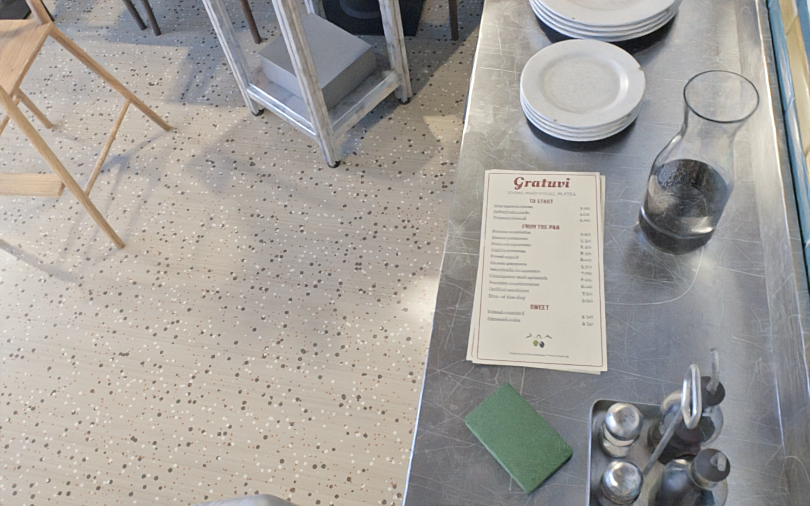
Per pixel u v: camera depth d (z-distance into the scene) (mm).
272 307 2004
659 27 1129
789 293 802
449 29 2537
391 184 2190
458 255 966
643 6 1114
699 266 914
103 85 2596
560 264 936
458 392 861
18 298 2126
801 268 797
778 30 972
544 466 786
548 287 920
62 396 1932
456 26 2451
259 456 1776
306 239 2116
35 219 2287
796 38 895
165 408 1876
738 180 977
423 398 863
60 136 2479
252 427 1819
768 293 874
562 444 797
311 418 1813
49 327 2057
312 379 1871
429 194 2152
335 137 2164
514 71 1140
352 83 2193
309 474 1736
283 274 2059
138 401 1897
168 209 2243
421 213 2117
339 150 2290
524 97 1047
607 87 1047
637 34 1122
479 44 1183
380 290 1992
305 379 1873
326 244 2098
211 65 2585
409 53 2494
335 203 2176
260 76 2304
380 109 2366
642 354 859
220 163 2321
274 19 2682
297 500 1706
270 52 2209
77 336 2029
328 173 2244
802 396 740
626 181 999
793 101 892
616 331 879
